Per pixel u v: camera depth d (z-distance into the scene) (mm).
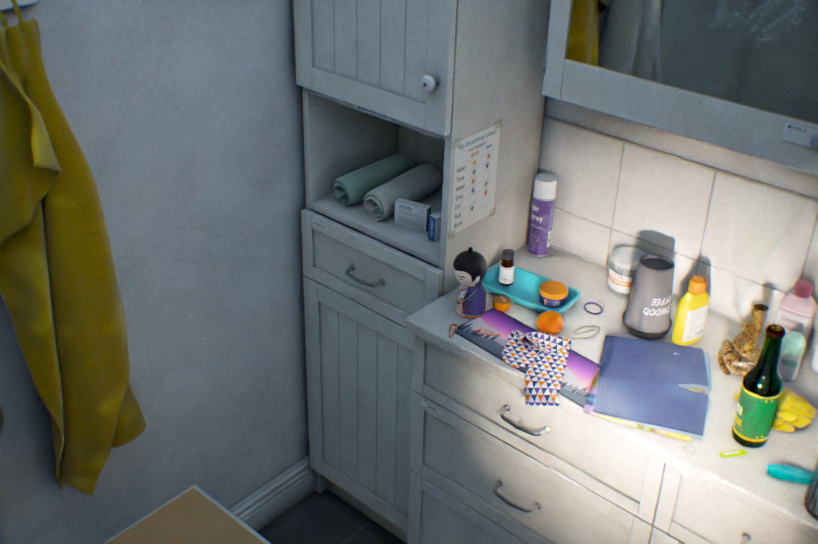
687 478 1673
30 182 1629
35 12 1654
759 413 1615
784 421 1697
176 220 2051
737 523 1642
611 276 2069
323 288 2349
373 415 2409
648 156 1999
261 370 2431
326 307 2381
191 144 2009
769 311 1937
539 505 1971
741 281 1955
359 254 2217
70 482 2000
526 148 2129
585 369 1846
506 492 2031
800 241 1838
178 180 2017
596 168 2099
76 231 1709
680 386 1792
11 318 1759
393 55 1916
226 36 1978
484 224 2110
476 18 1830
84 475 1976
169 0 1846
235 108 2063
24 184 1618
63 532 2123
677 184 1976
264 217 2246
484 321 1987
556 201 2208
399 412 2330
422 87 1841
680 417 1710
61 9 1687
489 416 1981
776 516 1541
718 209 1933
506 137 2053
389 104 1964
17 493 1990
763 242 1892
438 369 2039
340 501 2730
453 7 1770
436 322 1987
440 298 2066
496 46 1910
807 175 1791
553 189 2142
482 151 2002
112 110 1837
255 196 2200
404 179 2254
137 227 1980
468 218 2052
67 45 1720
